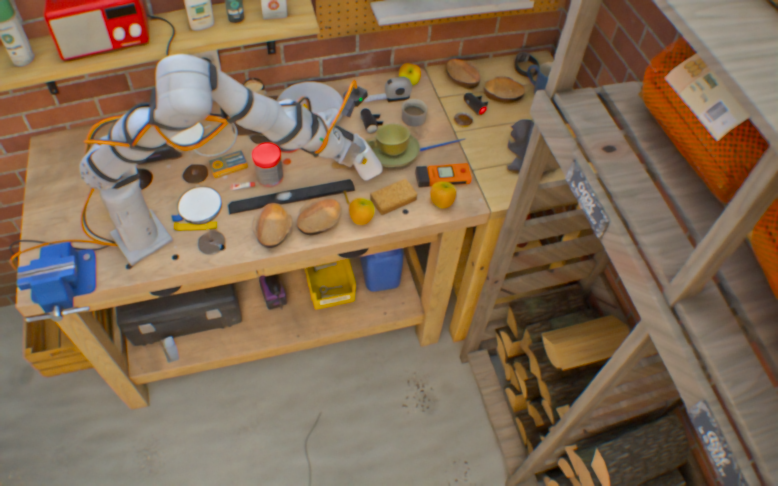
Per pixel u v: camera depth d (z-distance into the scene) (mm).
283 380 2304
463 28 1931
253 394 2266
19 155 1825
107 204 1405
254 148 1781
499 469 2147
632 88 1290
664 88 1127
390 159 1751
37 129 1770
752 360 935
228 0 1514
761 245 960
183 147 1117
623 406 1561
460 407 2276
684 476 1732
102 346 1797
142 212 1475
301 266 1753
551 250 1840
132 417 2184
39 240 1568
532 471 1904
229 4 1523
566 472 1808
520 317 2035
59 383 2236
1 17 1341
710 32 797
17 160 1838
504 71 2022
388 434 2206
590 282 2095
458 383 2330
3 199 1947
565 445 1806
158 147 1161
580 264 1994
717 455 900
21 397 2191
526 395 2042
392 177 1741
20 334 2339
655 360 1301
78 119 1790
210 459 2117
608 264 2026
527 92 1969
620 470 1545
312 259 1740
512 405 2163
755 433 865
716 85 1033
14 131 1747
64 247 1476
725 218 840
